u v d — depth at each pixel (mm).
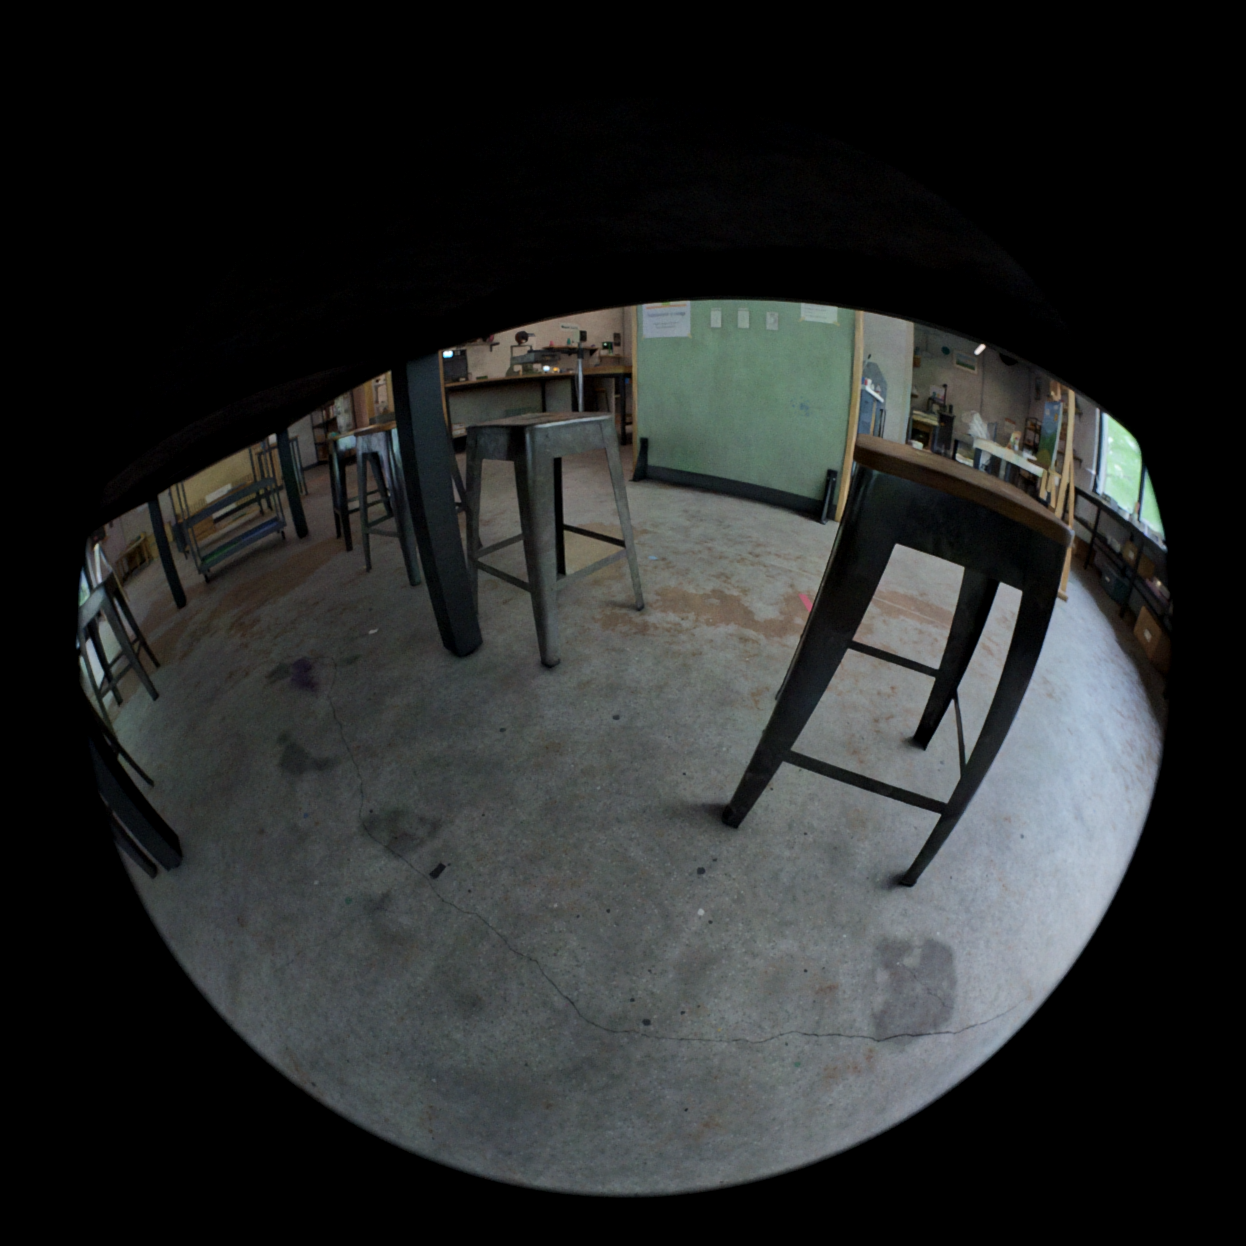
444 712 960
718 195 172
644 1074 349
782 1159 164
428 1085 285
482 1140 212
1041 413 4111
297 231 91
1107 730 701
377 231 158
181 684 978
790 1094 284
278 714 913
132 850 295
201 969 248
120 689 876
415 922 534
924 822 659
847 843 654
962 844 592
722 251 310
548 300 498
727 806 714
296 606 1445
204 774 682
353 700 982
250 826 607
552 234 264
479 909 572
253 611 1437
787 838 681
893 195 90
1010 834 569
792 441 2113
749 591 1448
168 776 626
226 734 819
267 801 675
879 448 402
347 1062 267
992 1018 244
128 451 197
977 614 607
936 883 540
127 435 174
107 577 571
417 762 828
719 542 1828
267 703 946
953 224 84
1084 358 114
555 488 1324
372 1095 226
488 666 1109
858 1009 386
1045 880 434
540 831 709
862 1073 279
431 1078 298
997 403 5415
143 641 944
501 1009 430
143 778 542
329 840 634
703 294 380
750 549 1769
